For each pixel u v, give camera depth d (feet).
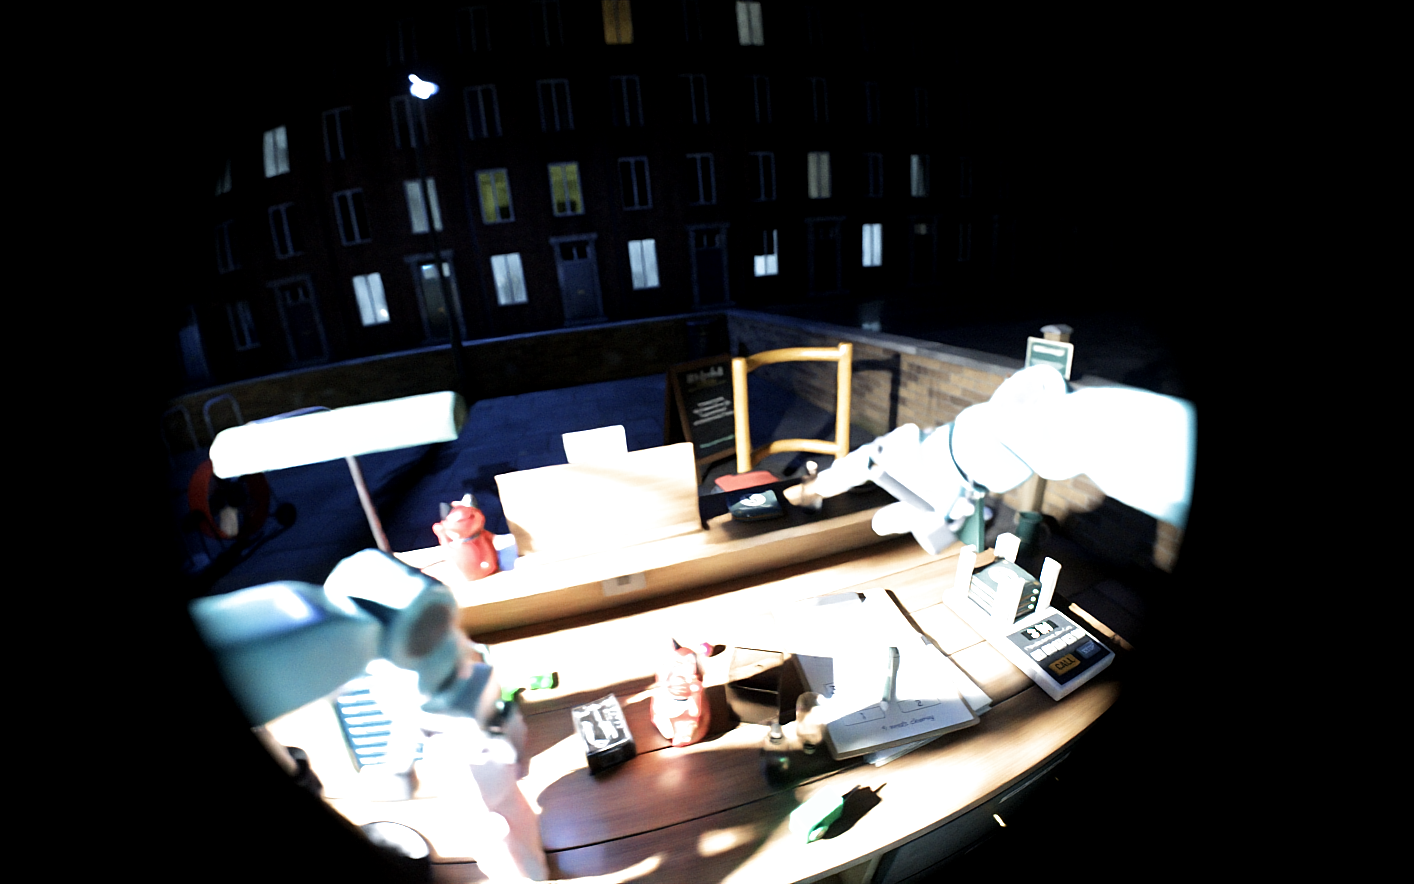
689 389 11.426
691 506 2.804
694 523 2.815
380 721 1.874
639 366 24.725
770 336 19.681
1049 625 2.265
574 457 2.570
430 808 1.769
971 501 1.343
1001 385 8.802
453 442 16.809
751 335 21.792
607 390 22.216
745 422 8.926
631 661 2.578
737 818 1.694
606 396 21.102
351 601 0.879
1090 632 2.252
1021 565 7.236
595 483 2.615
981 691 2.045
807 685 2.245
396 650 0.873
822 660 2.380
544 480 2.540
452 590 1.006
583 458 2.586
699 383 11.583
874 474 1.412
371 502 2.401
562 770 1.962
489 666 1.218
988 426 1.160
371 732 1.863
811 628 2.613
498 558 2.614
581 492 2.612
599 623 2.901
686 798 1.798
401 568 0.976
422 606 0.923
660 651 2.632
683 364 11.331
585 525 2.680
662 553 2.603
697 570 3.114
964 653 2.326
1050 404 0.980
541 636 2.827
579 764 1.987
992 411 1.152
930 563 3.098
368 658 0.822
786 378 18.826
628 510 2.714
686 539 2.714
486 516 10.998
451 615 1.004
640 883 1.472
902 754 1.847
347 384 21.575
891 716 1.999
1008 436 1.063
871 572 3.096
